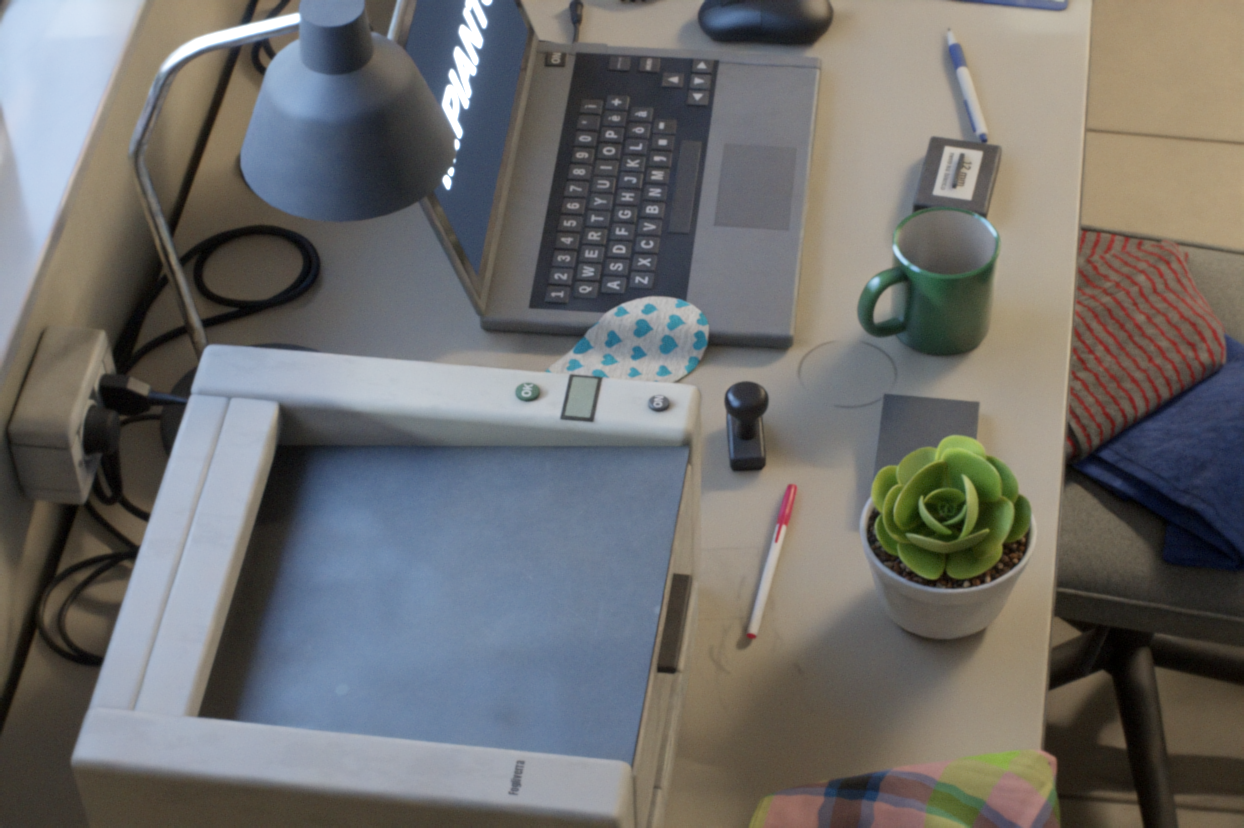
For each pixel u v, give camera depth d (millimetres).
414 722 1903
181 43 2481
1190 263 2824
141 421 2335
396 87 2023
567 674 1912
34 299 2057
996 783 2073
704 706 2146
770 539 2248
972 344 2368
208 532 1975
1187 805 2958
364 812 1842
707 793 2095
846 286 2422
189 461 2016
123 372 2361
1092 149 3592
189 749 1853
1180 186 3548
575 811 1820
